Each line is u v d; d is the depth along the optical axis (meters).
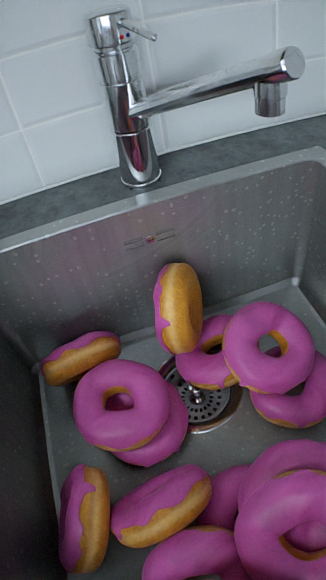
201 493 0.301
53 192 0.426
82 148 0.414
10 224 0.396
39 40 0.323
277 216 0.444
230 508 0.325
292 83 0.428
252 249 0.470
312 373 0.403
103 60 0.305
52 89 0.360
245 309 0.403
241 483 0.314
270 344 0.479
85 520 0.283
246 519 0.249
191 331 0.396
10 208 0.418
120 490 0.383
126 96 0.329
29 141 0.390
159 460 0.378
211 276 0.483
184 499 0.289
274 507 0.243
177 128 0.431
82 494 0.298
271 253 0.486
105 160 0.433
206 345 0.460
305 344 0.388
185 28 0.353
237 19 0.359
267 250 0.480
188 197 0.388
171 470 0.355
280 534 0.241
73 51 0.340
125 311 0.480
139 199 0.386
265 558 0.237
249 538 0.244
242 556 0.246
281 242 0.477
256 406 0.398
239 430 0.411
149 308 0.490
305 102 0.451
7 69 0.332
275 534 0.239
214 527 0.290
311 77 0.428
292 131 0.445
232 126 0.448
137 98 0.335
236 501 0.330
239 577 0.256
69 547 0.275
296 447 0.300
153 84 0.387
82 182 0.430
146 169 0.388
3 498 0.290
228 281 0.499
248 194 0.408
